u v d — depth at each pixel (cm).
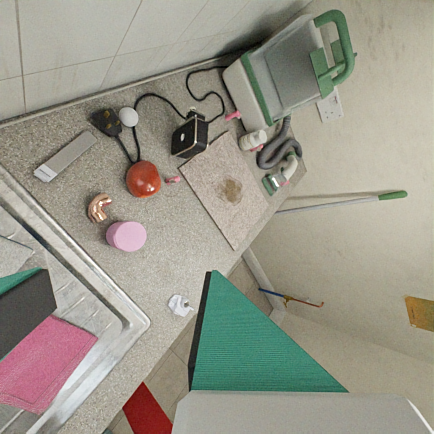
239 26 58.5
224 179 72.8
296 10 73.6
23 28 23.3
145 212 55.4
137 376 52.8
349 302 158.1
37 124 41.8
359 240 120.6
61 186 44.0
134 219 53.5
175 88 62.5
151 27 36.3
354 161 96.9
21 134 40.3
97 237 48.0
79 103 46.6
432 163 80.8
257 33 74.6
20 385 38.7
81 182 46.3
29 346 38.5
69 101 45.4
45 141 42.6
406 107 75.7
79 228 45.8
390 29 67.1
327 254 141.9
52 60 30.7
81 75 38.7
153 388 146.2
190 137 53.3
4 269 36.0
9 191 38.8
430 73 67.6
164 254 58.5
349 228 119.7
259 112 72.3
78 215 45.8
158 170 58.2
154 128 57.8
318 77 57.7
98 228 48.2
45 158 42.5
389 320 144.6
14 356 37.1
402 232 103.4
